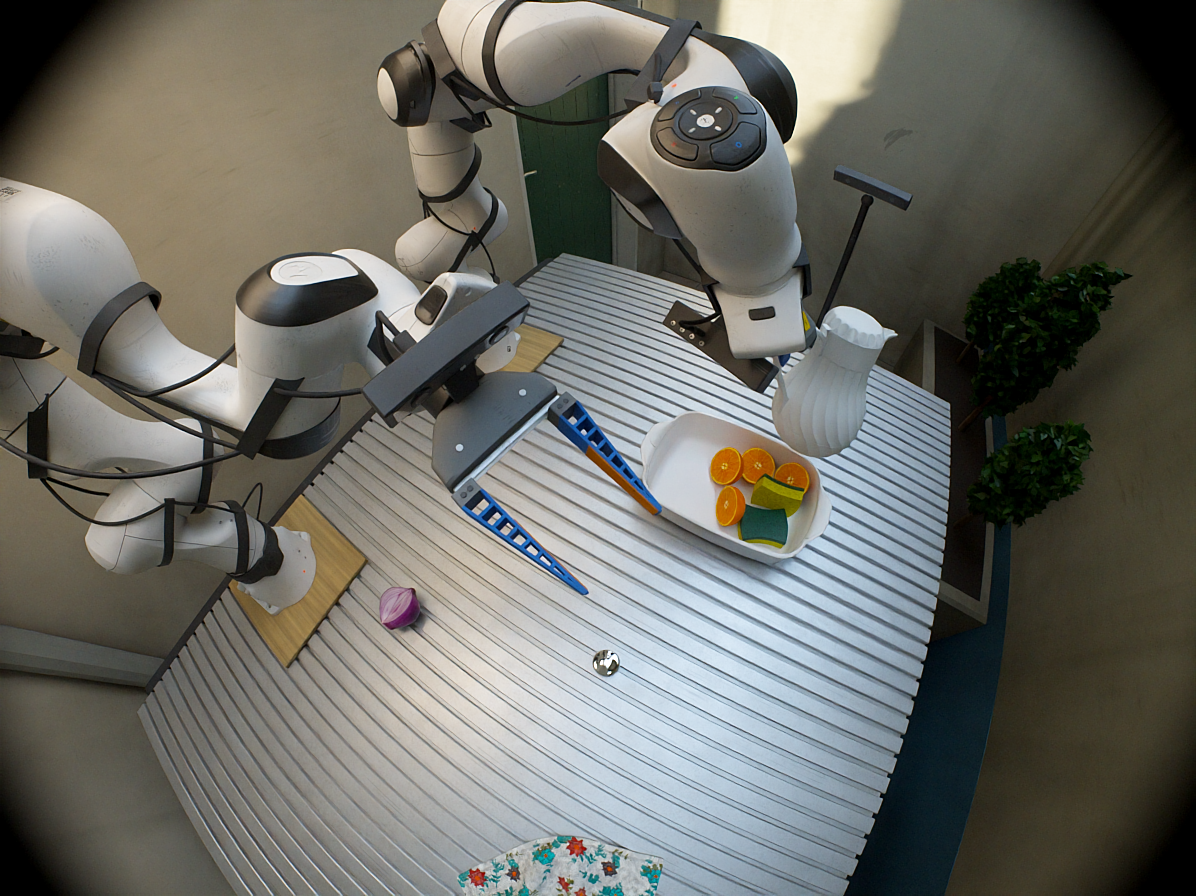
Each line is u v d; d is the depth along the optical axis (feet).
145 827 1.354
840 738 1.661
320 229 2.527
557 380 3.068
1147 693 1.263
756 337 0.990
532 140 4.373
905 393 2.911
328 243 2.656
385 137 2.505
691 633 2.075
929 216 4.610
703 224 0.734
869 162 4.596
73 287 0.498
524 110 3.960
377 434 2.856
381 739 1.746
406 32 2.036
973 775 2.213
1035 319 2.874
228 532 1.589
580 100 4.549
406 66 1.022
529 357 3.144
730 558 2.256
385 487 2.646
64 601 1.661
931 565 2.117
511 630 2.088
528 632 2.081
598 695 1.893
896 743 1.596
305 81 1.753
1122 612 1.649
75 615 1.746
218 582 2.935
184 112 1.314
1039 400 3.509
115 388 0.656
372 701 1.857
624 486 1.046
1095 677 1.647
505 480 2.593
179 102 1.265
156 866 1.222
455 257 2.205
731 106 0.551
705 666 1.979
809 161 5.162
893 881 2.197
